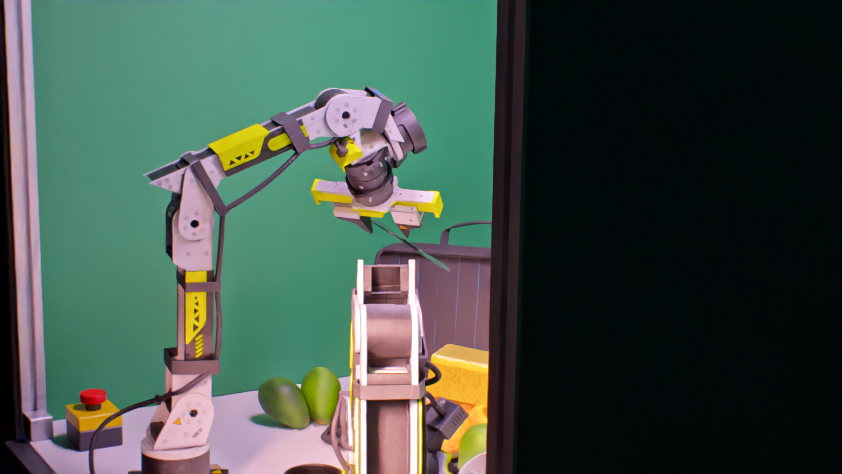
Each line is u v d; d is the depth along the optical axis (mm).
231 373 2772
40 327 2555
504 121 1222
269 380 2630
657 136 1251
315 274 2808
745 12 1266
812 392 1383
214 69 2645
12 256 2524
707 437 1339
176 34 2602
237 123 2683
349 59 2754
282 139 2204
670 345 1300
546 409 1256
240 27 2651
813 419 1390
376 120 2235
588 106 1216
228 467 2454
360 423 1732
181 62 2616
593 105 1218
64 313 2611
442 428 2034
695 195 1281
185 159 2210
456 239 2927
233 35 2648
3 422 5149
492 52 2882
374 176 2277
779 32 1286
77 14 2521
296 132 2204
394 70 2798
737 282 1319
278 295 2783
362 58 2765
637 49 1226
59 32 2514
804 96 1312
